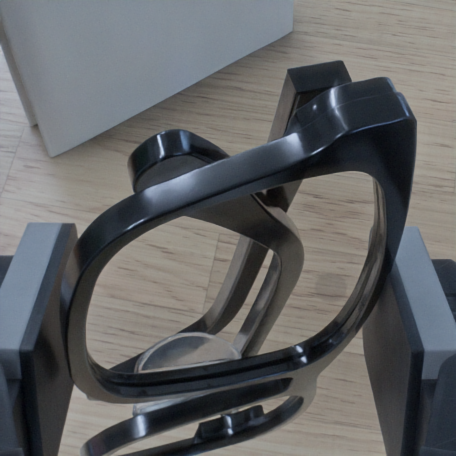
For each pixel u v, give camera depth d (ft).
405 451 0.398
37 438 0.379
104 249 0.341
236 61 1.762
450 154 1.690
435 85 1.760
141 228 0.338
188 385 0.487
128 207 0.341
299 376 0.526
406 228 0.481
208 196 0.338
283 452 1.419
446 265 0.476
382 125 0.341
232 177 0.341
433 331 0.394
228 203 0.398
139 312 1.514
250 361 0.509
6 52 1.492
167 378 0.483
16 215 1.585
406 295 0.420
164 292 1.534
